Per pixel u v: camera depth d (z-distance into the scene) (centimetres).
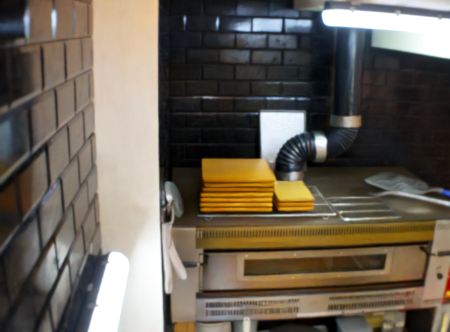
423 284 243.3
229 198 232.9
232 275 233.1
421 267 241.2
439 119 325.3
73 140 123.2
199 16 295.7
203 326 258.8
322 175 305.7
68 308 112.6
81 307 129.5
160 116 185.2
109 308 128.0
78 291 125.3
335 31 304.1
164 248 166.2
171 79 304.9
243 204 233.8
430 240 237.3
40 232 92.4
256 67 306.6
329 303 239.5
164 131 222.8
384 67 312.6
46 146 97.8
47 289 95.0
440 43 218.9
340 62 275.0
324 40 305.1
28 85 84.1
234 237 225.7
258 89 310.4
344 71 274.5
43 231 94.2
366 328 272.1
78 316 125.0
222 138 317.2
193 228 222.9
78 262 126.9
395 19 192.2
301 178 291.0
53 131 103.1
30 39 84.1
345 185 286.8
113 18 146.8
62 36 108.7
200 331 261.2
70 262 117.2
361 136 324.0
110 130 156.1
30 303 82.8
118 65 150.8
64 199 112.6
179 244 224.5
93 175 152.4
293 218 236.1
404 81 316.1
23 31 79.6
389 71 313.7
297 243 229.1
